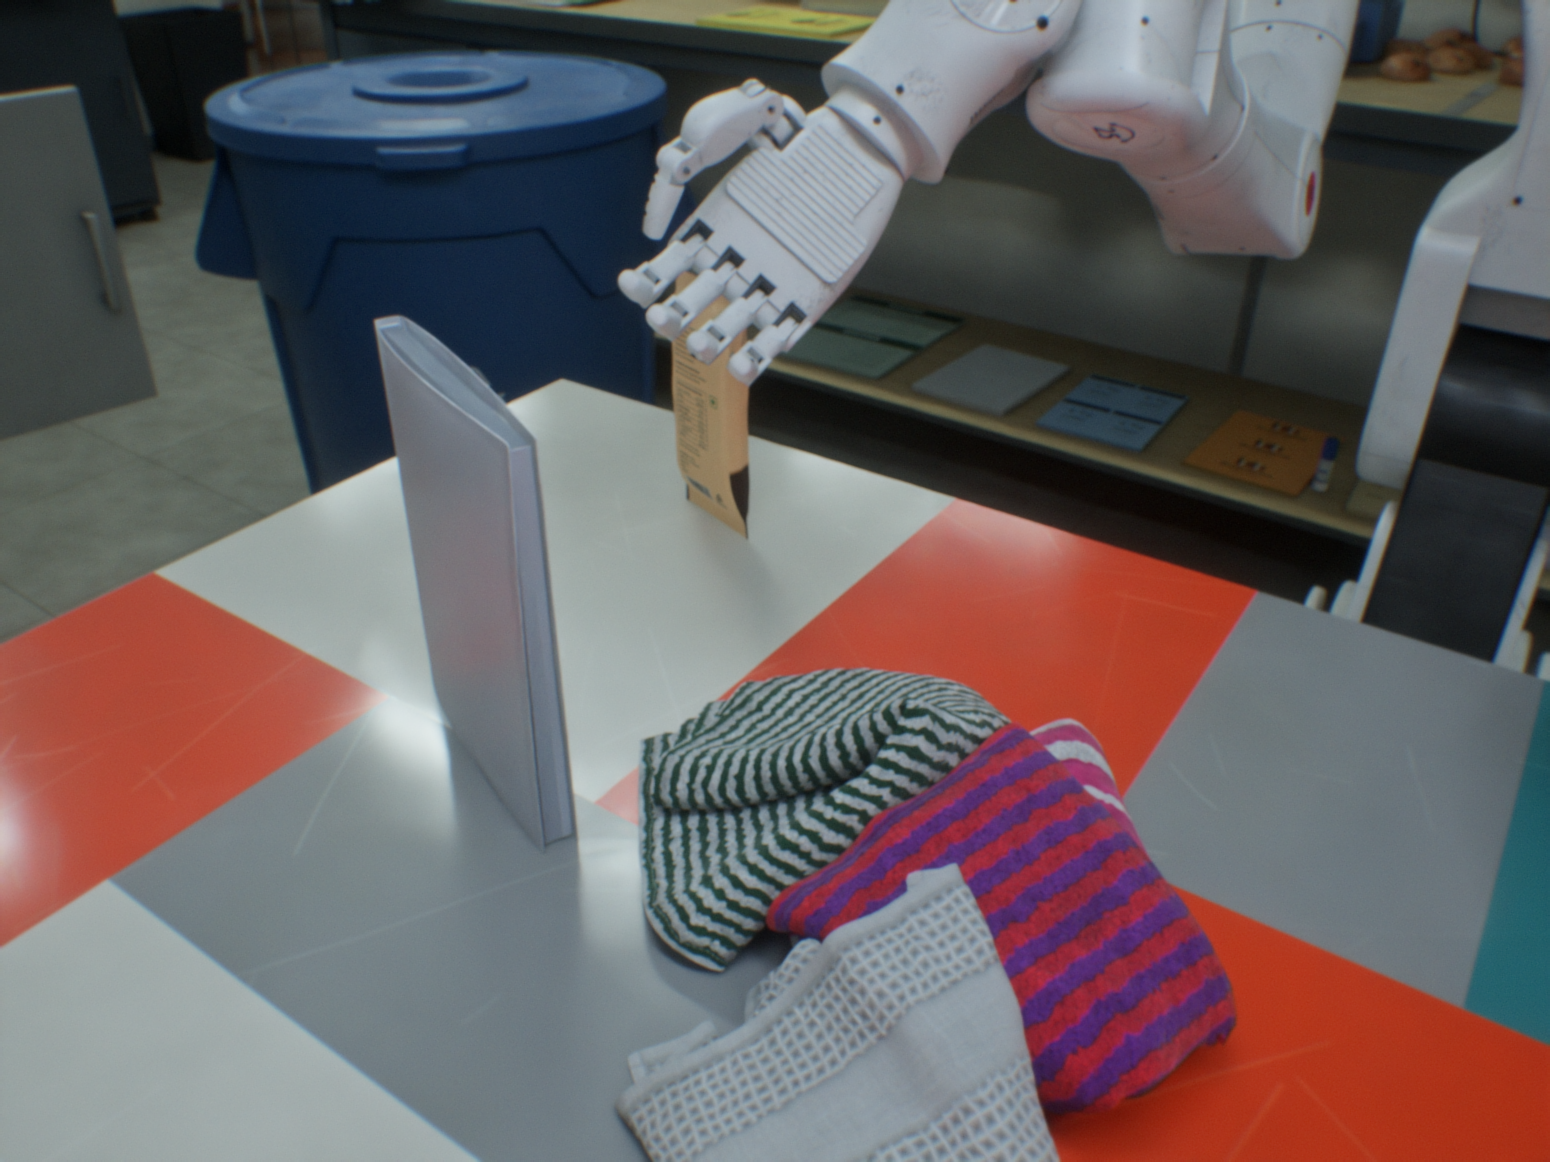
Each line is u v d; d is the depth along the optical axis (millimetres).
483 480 522
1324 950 556
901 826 522
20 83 3777
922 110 563
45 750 672
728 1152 439
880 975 450
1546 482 985
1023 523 892
